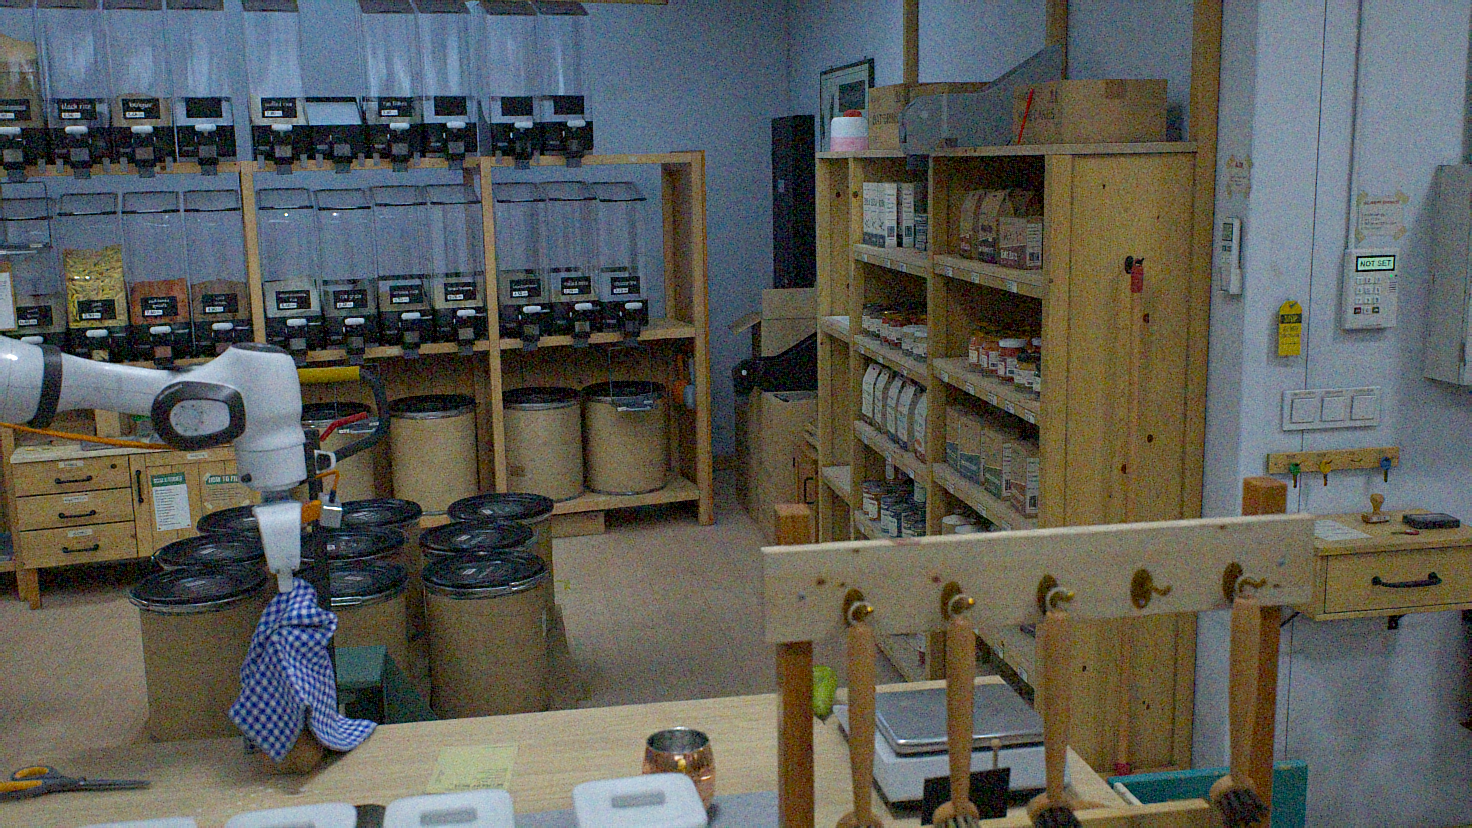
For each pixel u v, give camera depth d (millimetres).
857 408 4933
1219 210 3136
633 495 6450
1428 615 3252
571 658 4847
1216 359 3181
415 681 4258
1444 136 3052
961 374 3762
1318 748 3266
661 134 7319
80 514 5440
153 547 5589
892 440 4546
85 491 5482
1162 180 3137
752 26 7391
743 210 7538
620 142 7252
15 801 1807
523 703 3910
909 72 5261
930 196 3939
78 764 1916
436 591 3852
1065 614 1327
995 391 3510
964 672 1315
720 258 7538
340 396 6355
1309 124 2997
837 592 1323
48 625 5313
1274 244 3031
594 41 7123
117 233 6520
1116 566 1365
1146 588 1371
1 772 4020
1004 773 1548
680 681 4614
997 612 1354
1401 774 3315
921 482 4179
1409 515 3070
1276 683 1437
